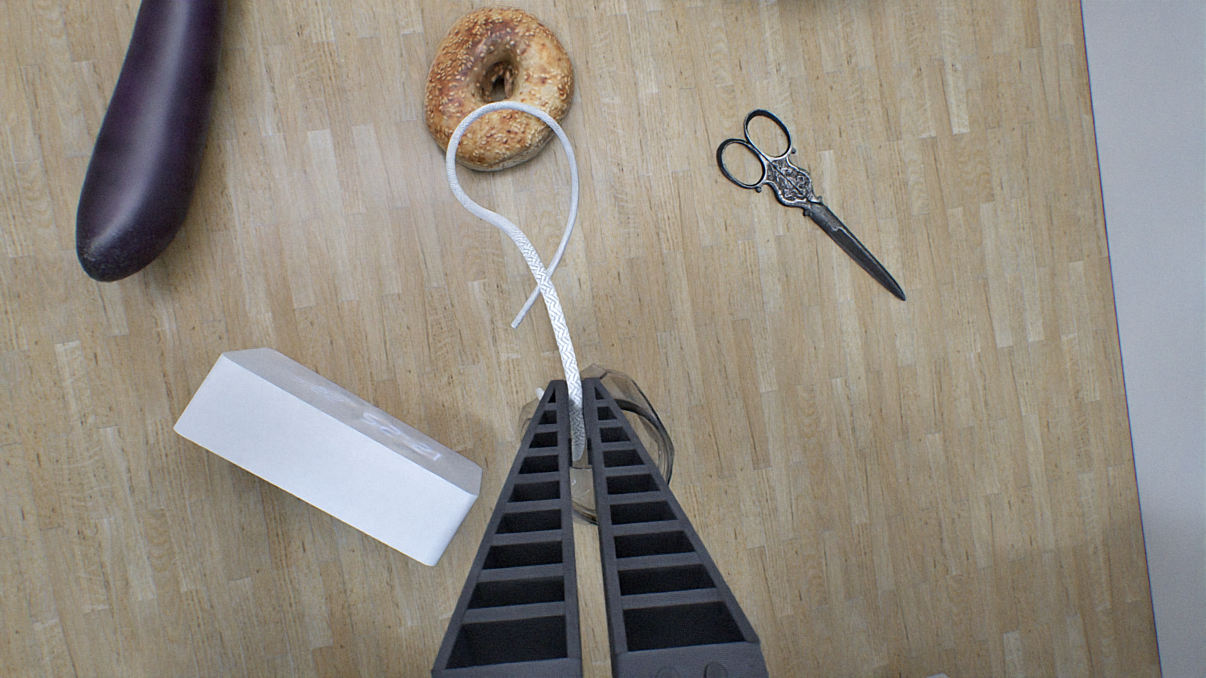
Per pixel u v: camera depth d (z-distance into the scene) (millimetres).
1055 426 458
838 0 423
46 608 360
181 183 337
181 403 368
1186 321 417
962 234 442
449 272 389
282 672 381
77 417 360
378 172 381
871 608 439
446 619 395
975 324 446
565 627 137
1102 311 461
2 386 354
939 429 444
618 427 183
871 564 438
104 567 364
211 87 347
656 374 411
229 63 367
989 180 444
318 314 378
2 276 352
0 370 353
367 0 377
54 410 358
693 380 415
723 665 124
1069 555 462
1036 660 460
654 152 407
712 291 415
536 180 396
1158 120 413
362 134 379
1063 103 451
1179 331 422
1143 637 474
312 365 378
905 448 440
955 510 447
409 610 391
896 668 443
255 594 377
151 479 367
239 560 375
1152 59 411
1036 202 450
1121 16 425
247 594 376
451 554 394
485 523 397
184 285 366
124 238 319
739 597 424
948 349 443
